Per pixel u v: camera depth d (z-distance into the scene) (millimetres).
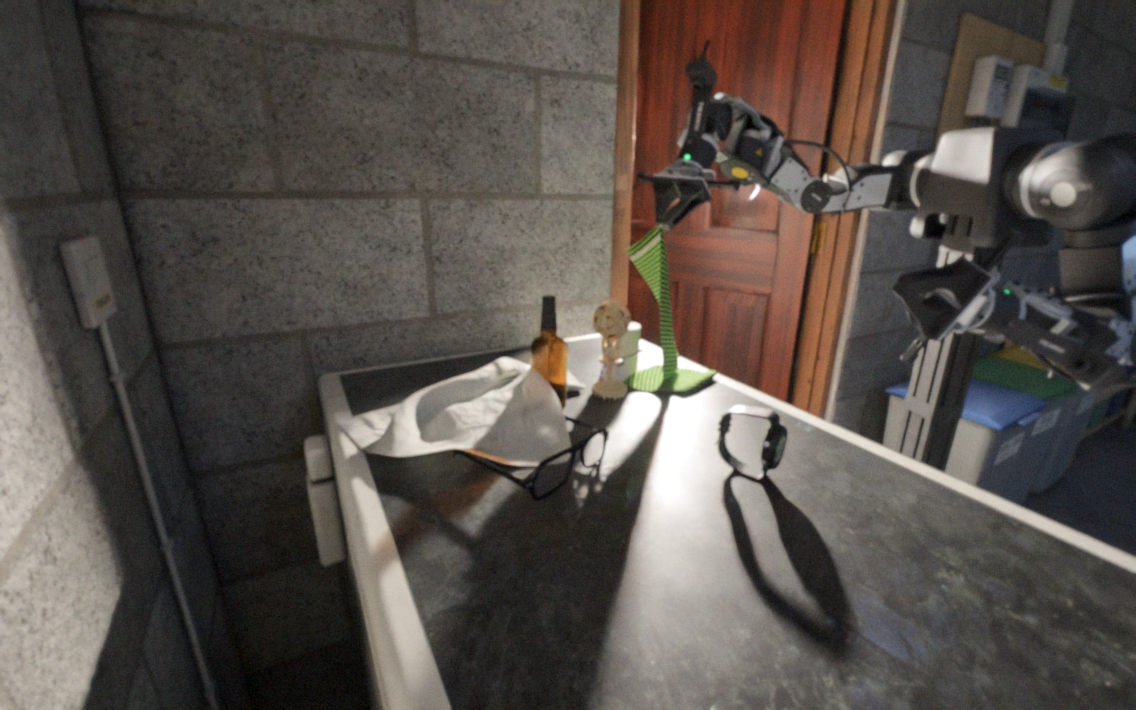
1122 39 2178
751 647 346
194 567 781
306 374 890
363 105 818
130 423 584
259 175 775
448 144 901
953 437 882
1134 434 2600
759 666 332
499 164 958
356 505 493
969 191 742
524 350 961
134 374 657
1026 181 671
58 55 554
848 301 1691
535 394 681
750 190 1765
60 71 555
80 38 644
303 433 914
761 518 484
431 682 317
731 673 327
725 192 1821
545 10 919
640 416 696
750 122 824
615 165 1114
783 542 451
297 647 1021
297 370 880
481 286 1008
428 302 964
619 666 330
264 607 965
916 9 1429
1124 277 628
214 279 782
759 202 1756
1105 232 621
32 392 403
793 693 314
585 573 411
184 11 680
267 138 768
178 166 723
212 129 730
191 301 775
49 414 424
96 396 523
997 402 1596
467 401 697
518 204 999
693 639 352
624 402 740
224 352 817
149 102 688
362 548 437
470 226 963
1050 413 1794
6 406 364
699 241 1921
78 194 564
